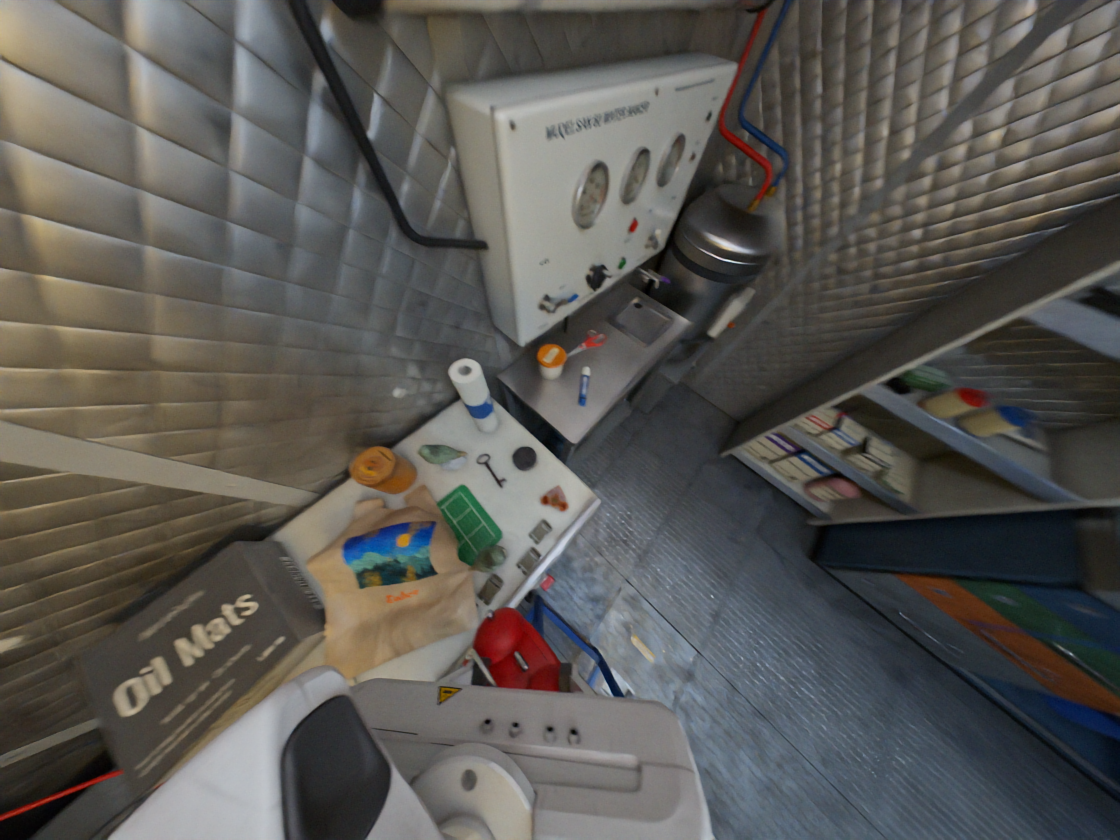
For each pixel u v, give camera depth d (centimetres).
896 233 88.3
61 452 28.8
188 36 20.4
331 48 25.3
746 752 107.0
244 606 43.7
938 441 115.6
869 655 126.2
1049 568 75.9
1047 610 78.4
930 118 72.5
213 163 24.6
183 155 23.3
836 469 129.9
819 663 123.0
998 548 87.1
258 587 45.0
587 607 125.4
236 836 5.2
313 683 7.3
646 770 11.0
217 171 25.0
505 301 55.2
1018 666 96.0
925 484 114.7
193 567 49.6
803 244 105.1
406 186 36.4
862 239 94.1
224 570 45.7
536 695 15.0
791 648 124.8
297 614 45.6
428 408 70.7
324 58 22.0
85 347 25.8
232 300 31.1
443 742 12.3
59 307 23.5
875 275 97.4
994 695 114.6
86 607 40.6
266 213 28.8
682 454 167.8
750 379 156.9
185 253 26.6
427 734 12.5
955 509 99.4
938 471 114.1
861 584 123.1
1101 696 83.4
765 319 131.2
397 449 67.4
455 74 32.7
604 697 15.0
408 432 71.0
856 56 74.0
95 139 20.3
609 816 9.4
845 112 80.6
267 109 24.8
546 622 121.3
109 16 18.1
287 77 24.5
